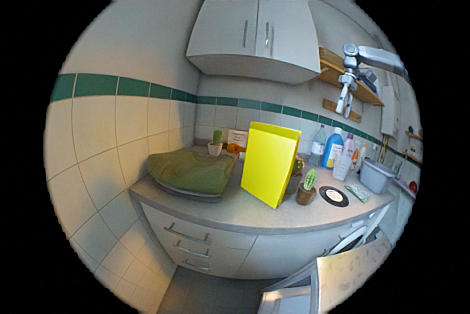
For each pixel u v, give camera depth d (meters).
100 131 0.172
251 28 0.359
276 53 0.387
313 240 0.303
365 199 0.280
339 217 0.244
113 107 0.203
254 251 0.338
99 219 0.135
